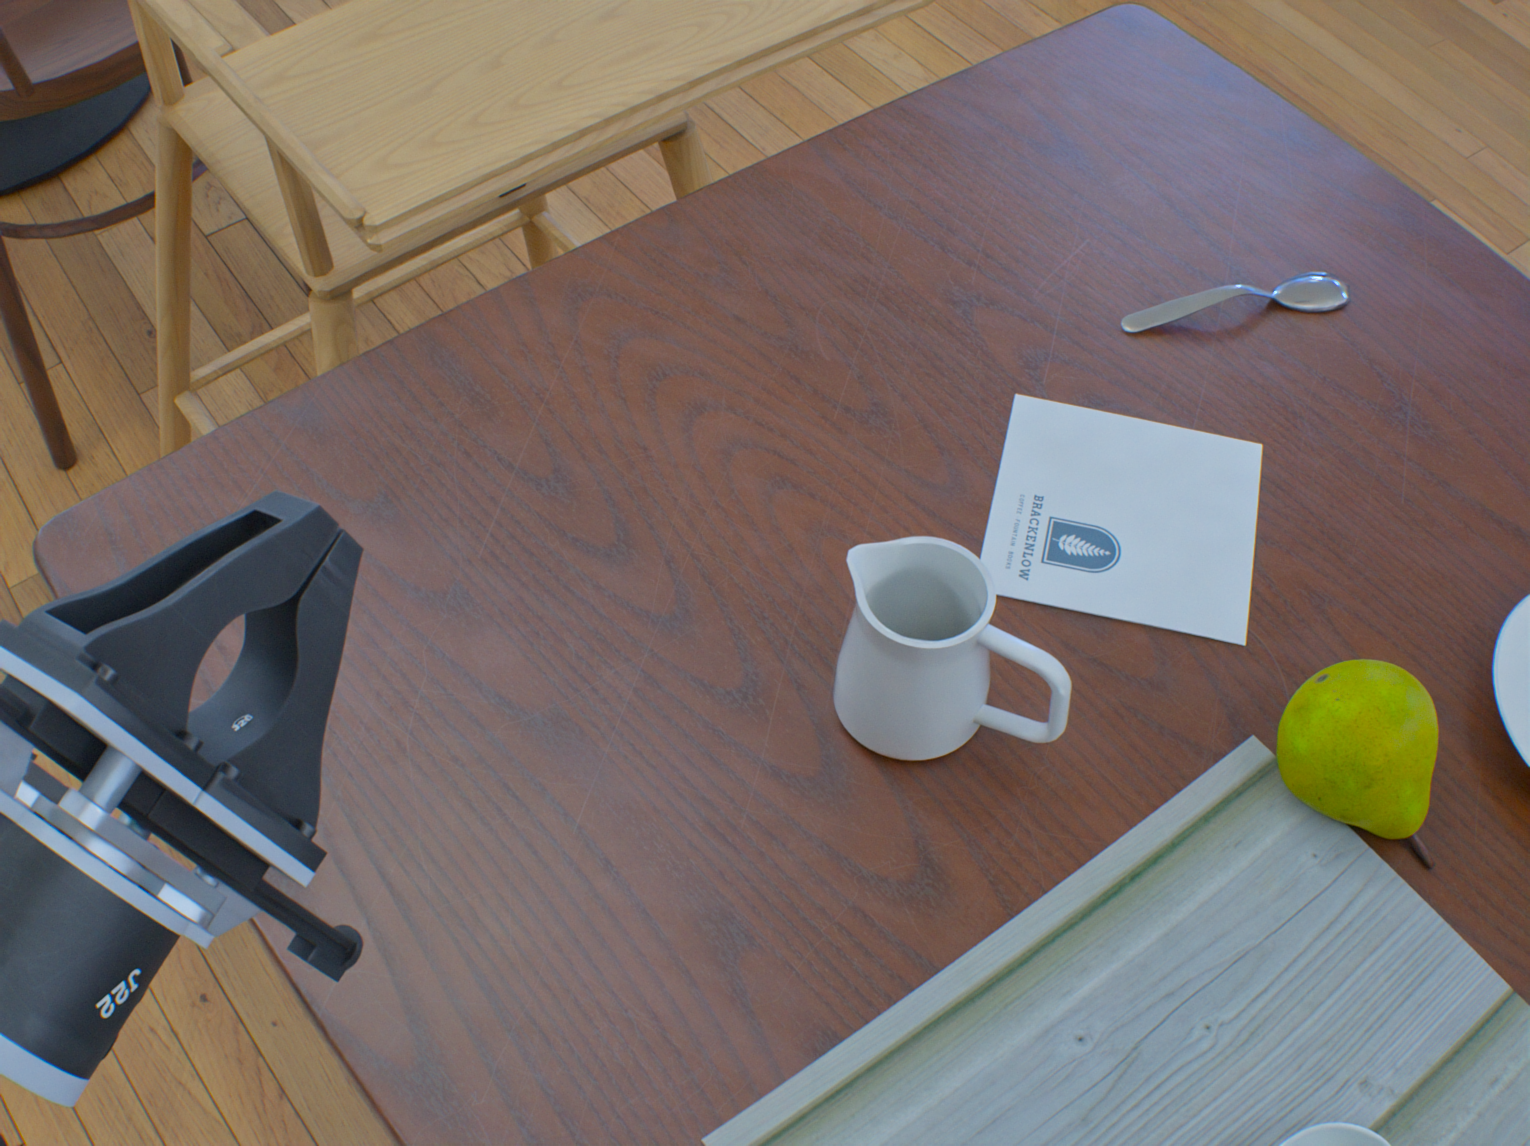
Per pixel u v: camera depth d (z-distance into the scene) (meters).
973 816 0.707
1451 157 2.170
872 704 0.701
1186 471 0.821
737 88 2.215
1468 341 0.884
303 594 0.399
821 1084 0.633
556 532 0.797
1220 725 0.734
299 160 0.914
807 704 0.741
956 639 0.665
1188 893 0.682
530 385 0.854
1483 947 0.665
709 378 0.858
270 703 0.402
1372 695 0.661
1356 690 0.665
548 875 0.689
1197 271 0.911
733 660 0.754
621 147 1.273
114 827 0.355
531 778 0.717
